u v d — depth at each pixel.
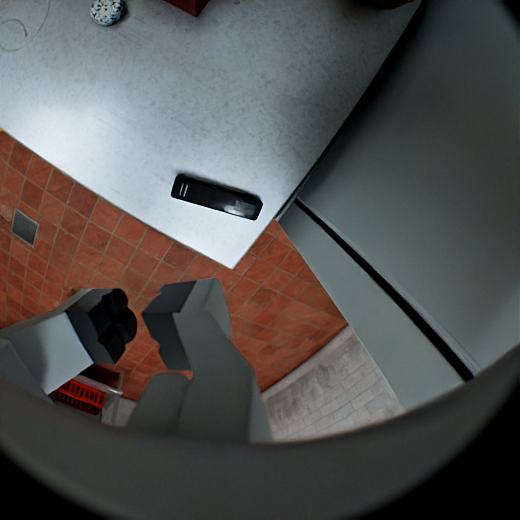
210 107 0.213
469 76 0.124
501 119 0.090
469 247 0.093
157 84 0.198
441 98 0.151
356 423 1.122
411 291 0.115
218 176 0.238
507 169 0.081
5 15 0.129
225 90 0.209
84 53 0.173
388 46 0.206
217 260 0.274
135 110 0.203
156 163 0.225
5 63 0.154
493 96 0.098
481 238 0.087
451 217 0.112
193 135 0.220
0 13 0.126
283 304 1.542
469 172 0.109
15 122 0.181
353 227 0.190
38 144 0.196
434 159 0.141
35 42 0.155
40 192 1.041
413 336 0.100
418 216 0.136
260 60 0.202
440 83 0.156
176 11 0.174
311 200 0.266
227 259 0.275
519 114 0.075
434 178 0.135
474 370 0.056
